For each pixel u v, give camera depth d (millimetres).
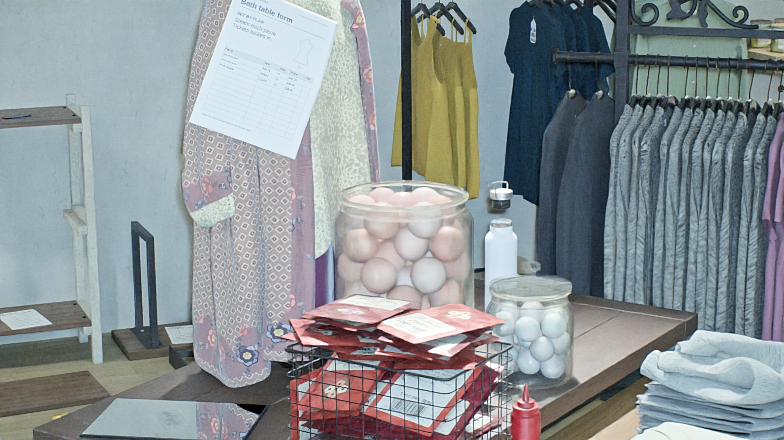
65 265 6156
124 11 6043
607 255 4090
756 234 3911
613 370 3493
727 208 3934
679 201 4033
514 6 6599
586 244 4097
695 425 3123
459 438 2859
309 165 3225
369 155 3449
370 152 3395
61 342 6148
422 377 2893
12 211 6045
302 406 2931
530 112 6371
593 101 4189
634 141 4030
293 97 3192
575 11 6265
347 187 3363
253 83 3168
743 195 3913
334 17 3301
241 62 3155
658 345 3680
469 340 2833
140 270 6139
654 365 3187
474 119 6018
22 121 5634
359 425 2865
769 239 4010
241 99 3166
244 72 3160
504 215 6773
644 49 6432
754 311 3943
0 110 5865
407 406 2843
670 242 4023
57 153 6061
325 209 3249
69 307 6027
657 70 6473
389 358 2859
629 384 3777
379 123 6493
